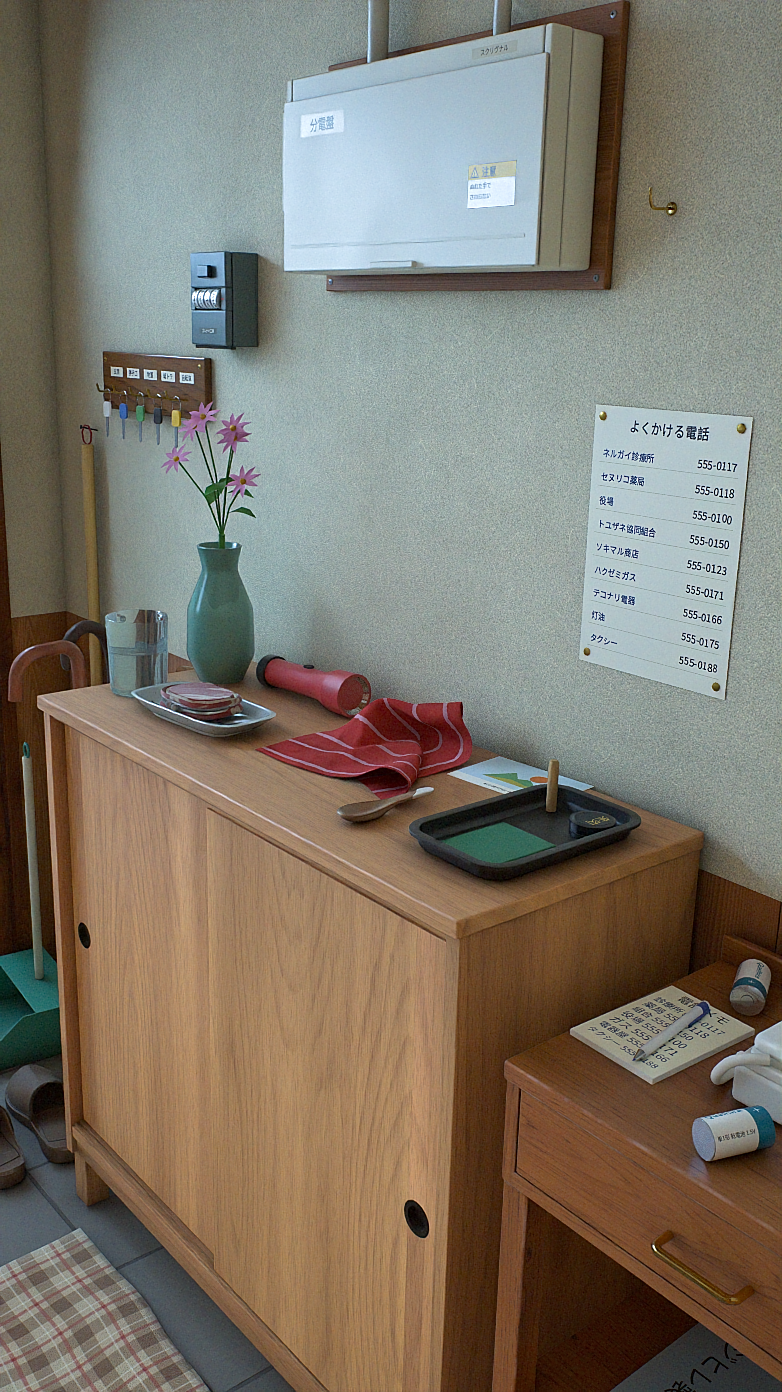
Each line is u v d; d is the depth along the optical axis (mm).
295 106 1620
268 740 1674
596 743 1524
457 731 1619
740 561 1325
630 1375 1294
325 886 1366
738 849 1386
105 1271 1905
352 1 1651
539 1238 1235
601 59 1340
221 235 1964
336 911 1357
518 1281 1235
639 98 1332
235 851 1503
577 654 1525
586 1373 1318
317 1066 1436
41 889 2718
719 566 1345
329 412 1825
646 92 1324
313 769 1563
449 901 1218
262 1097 1546
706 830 1416
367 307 1723
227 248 1957
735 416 1301
